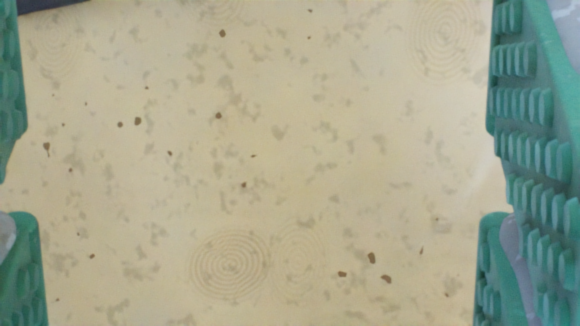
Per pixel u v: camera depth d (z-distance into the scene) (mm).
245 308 268
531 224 129
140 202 274
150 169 273
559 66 120
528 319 142
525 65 127
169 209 272
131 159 274
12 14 146
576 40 122
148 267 275
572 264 110
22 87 150
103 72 275
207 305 271
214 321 271
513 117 133
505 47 140
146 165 273
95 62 275
